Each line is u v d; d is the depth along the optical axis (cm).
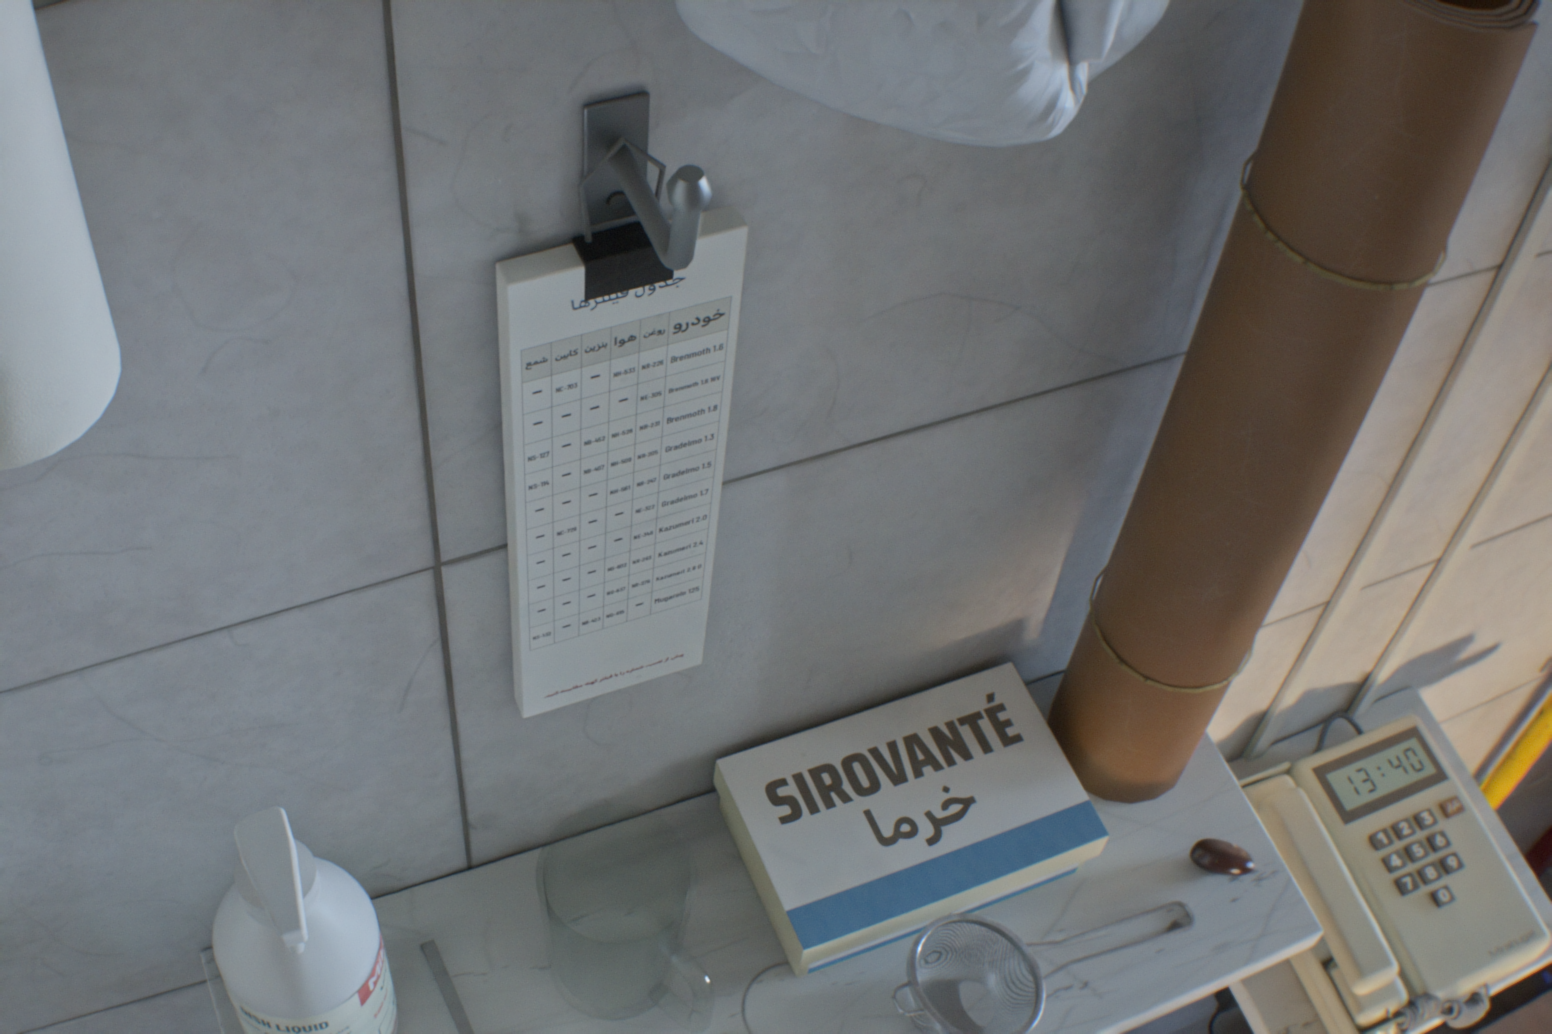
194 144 48.9
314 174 51.3
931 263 64.3
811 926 81.4
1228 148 64.8
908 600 83.2
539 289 56.0
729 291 59.2
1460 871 106.9
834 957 83.7
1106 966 84.3
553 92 52.0
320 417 59.6
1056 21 46.6
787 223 60.1
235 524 62.3
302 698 72.1
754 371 65.8
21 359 43.9
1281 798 108.5
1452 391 85.6
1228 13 58.8
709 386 62.9
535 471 63.2
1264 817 108.7
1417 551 101.9
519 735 80.3
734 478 70.8
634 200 52.9
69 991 84.9
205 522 61.6
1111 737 86.1
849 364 67.4
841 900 82.2
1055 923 85.9
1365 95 53.7
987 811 85.0
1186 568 74.7
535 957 85.4
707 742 87.1
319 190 51.8
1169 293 71.1
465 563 68.9
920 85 47.4
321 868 73.6
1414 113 53.0
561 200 55.7
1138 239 67.5
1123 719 84.5
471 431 62.9
